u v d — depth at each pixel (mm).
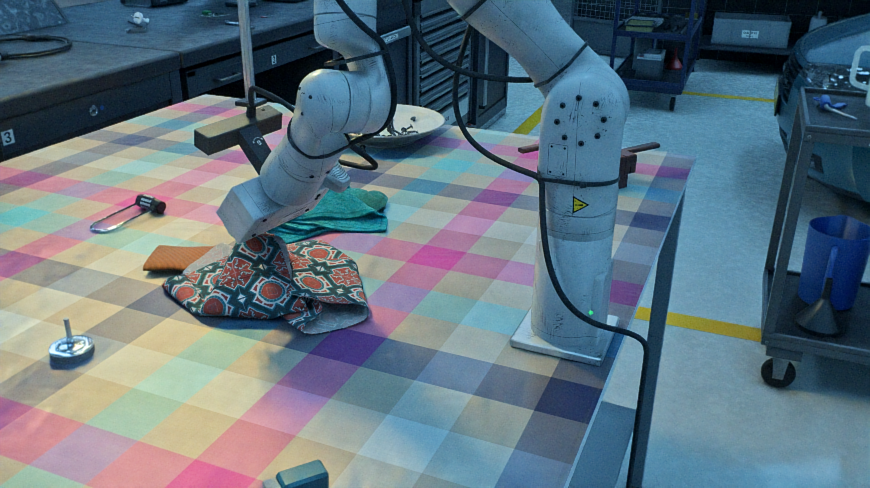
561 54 920
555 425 854
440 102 4307
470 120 4922
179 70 2317
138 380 923
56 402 882
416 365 958
